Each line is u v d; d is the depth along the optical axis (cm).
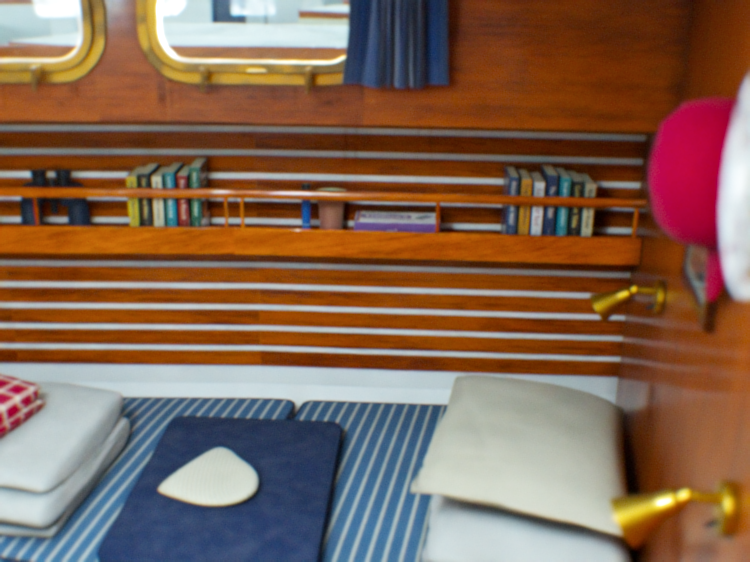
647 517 106.5
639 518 106.6
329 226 231.0
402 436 230.5
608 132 228.9
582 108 174.5
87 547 183.9
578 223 222.6
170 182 223.1
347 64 167.6
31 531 185.4
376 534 189.2
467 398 200.4
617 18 168.5
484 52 171.9
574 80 172.8
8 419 194.0
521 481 167.7
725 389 115.5
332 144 233.6
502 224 232.3
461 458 172.7
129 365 255.8
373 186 236.8
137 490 196.8
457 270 244.0
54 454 189.0
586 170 232.5
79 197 227.4
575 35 170.0
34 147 233.8
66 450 191.2
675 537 141.9
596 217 236.5
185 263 245.8
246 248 225.1
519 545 173.0
